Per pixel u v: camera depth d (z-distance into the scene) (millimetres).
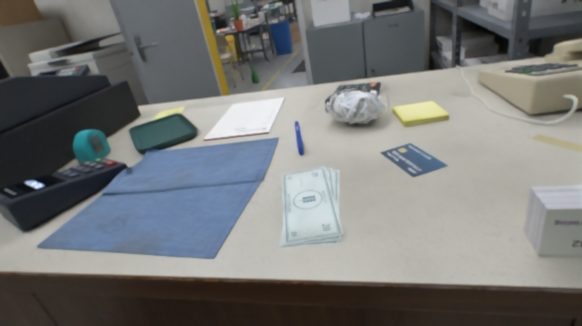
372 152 516
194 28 2750
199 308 411
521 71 554
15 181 603
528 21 988
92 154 671
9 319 521
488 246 313
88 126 763
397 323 355
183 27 2614
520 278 278
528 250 301
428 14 2478
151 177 565
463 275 290
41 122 657
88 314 468
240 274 338
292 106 783
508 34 1063
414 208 381
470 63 1645
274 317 391
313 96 823
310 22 2662
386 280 300
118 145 755
